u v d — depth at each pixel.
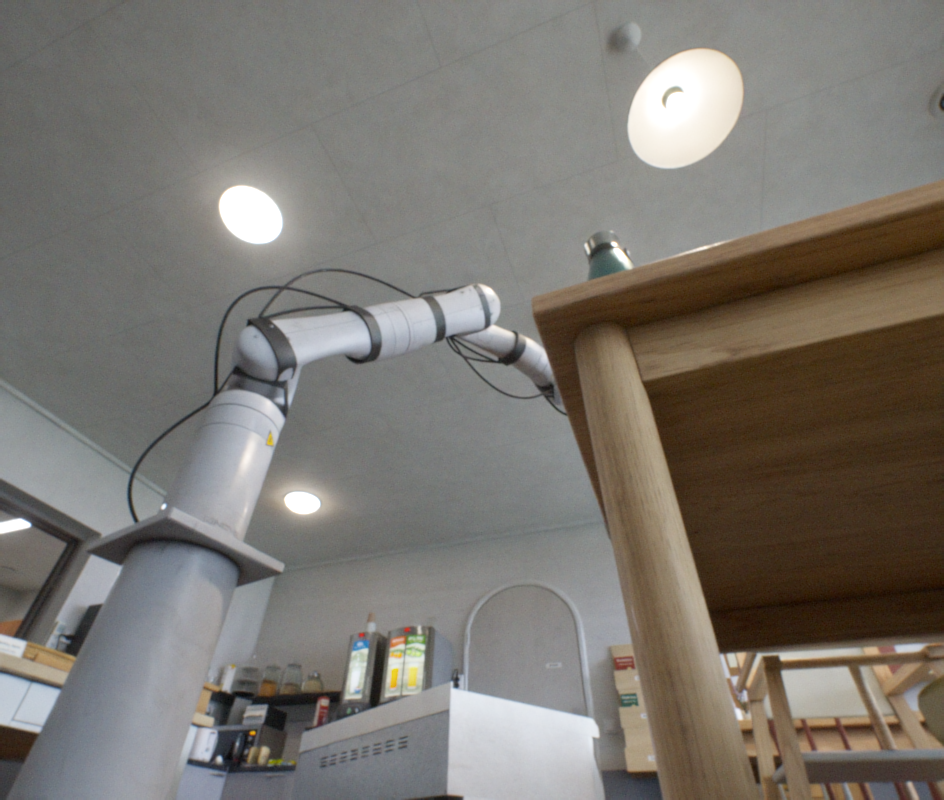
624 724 3.430
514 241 2.573
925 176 2.294
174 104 2.141
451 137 2.214
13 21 1.940
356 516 4.626
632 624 0.287
